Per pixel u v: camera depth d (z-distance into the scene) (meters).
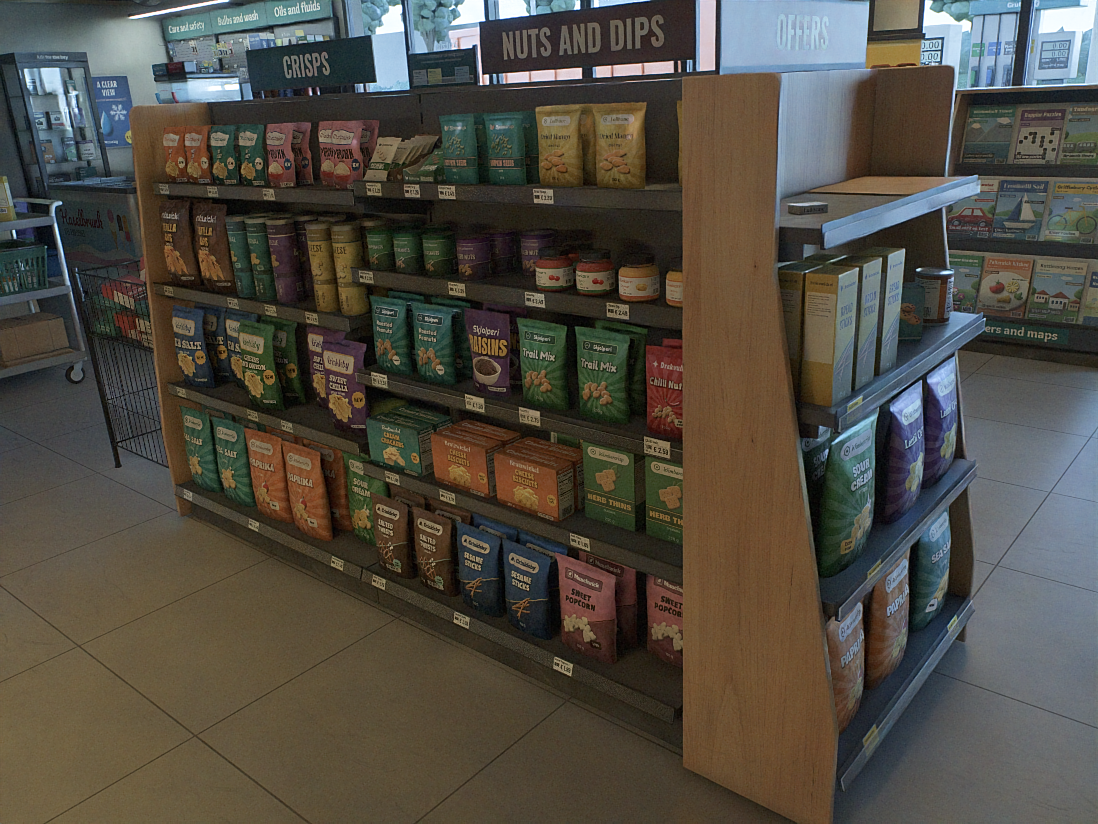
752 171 1.395
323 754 1.982
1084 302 4.223
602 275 1.800
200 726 2.093
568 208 2.115
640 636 2.100
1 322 4.749
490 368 2.050
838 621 1.553
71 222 6.858
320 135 2.399
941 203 1.761
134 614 2.576
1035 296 4.332
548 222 2.166
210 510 2.943
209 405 2.852
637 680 1.945
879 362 1.603
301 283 2.515
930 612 2.062
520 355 1.979
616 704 2.014
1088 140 4.235
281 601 2.603
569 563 2.008
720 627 1.699
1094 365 4.214
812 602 1.550
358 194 2.212
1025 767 1.839
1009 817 1.719
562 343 1.901
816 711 1.611
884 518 1.809
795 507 1.518
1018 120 4.434
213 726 2.091
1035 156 4.391
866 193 1.716
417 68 7.004
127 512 3.237
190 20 8.765
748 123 1.377
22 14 8.172
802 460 1.499
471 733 2.023
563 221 2.135
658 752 1.935
